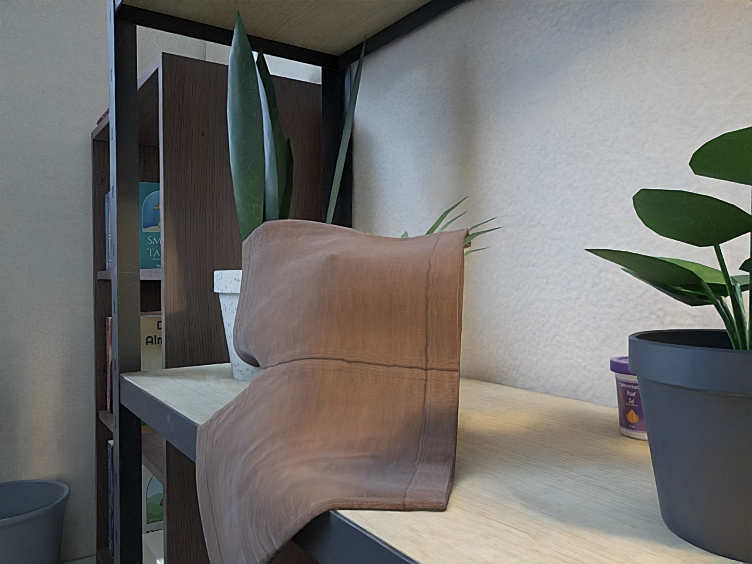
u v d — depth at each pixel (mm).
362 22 856
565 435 474
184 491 903
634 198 266
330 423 405
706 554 273
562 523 307
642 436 458
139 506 817
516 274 687
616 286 581
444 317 429
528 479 373
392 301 436
